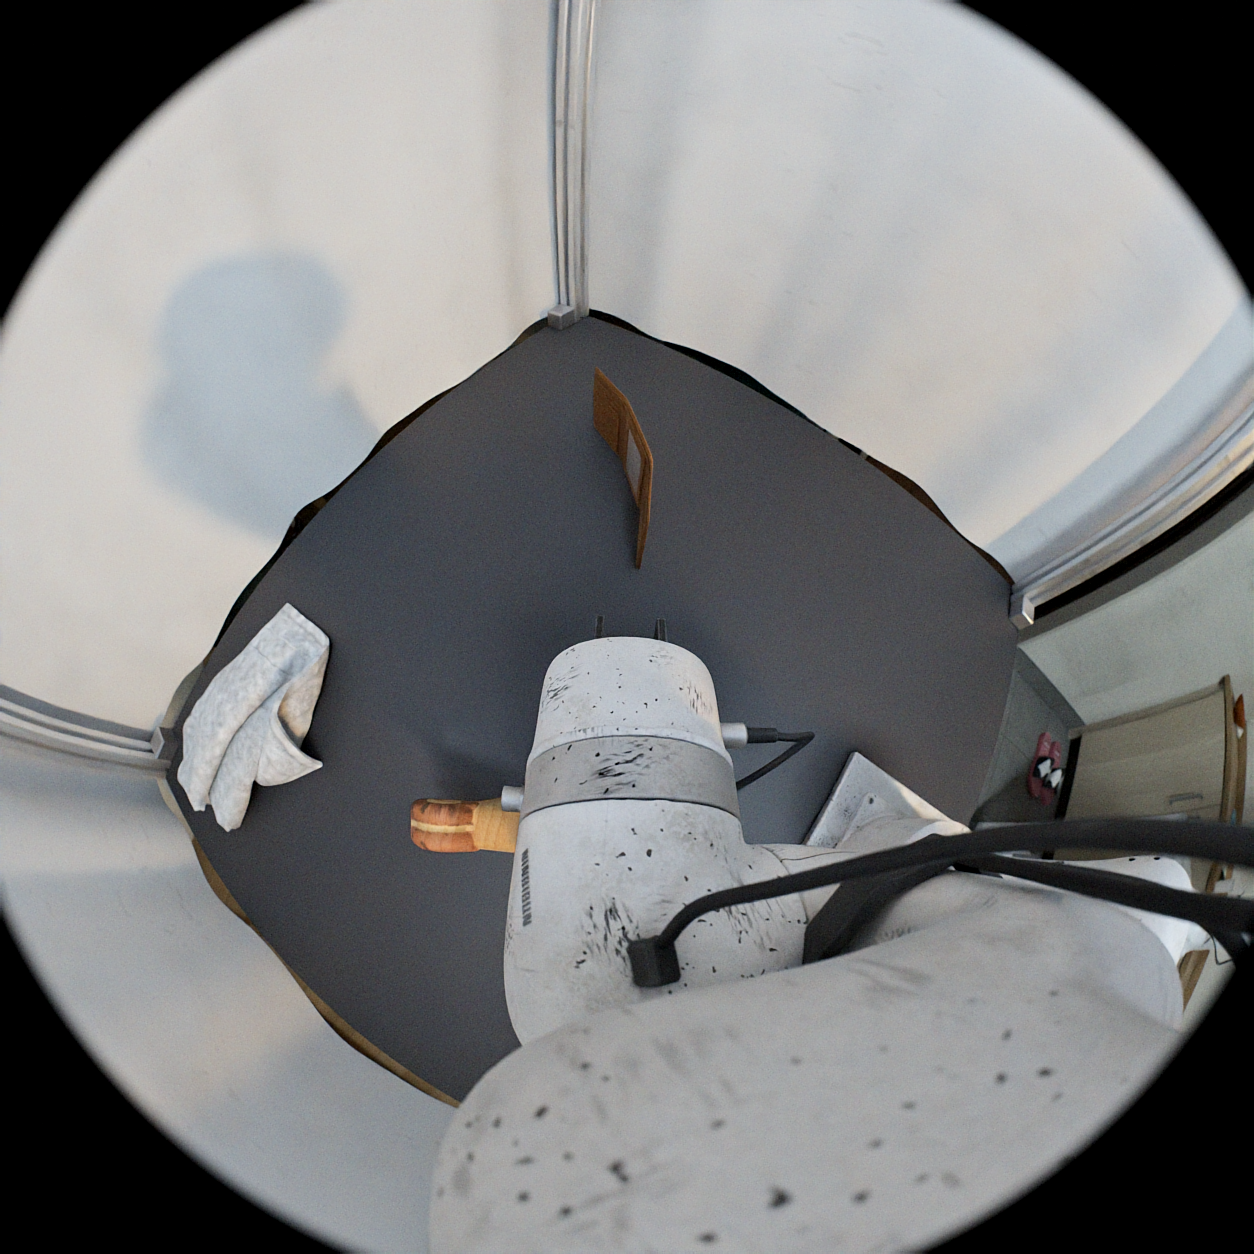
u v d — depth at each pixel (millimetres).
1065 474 257
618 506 386
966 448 351
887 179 167
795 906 89
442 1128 134
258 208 102
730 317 416
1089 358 159
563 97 179
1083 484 248
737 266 347
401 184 184
